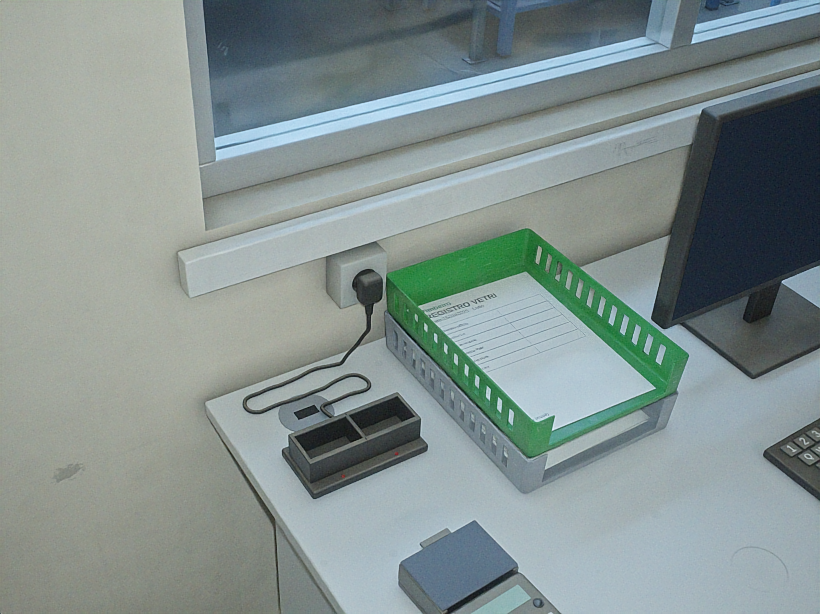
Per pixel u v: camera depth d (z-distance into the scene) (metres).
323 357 1.464
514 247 1.513
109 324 1.225
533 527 1.216
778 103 1.207
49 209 1.097
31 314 1.157
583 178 1.562
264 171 1.312
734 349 1.488
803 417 1.395
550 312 1.443
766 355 1.480
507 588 1.095
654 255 1.698
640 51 1.602
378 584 1.140
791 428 1.376
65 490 1.333
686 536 1.216
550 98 1.527
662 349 1.499
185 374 1.336
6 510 1.297
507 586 1.097
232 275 1.248
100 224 1.142
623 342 1.389
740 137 1.202
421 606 1.102
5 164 1.043
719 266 1.338
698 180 1.215
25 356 1.184
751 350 1.488
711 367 1.471
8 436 1.234
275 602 1.735
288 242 1.268
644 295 1.605
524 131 1.474
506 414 1.225
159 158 1.137
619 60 1.570
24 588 1.390
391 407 1.323
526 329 1.409
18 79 1.002
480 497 1.251
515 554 1.183
